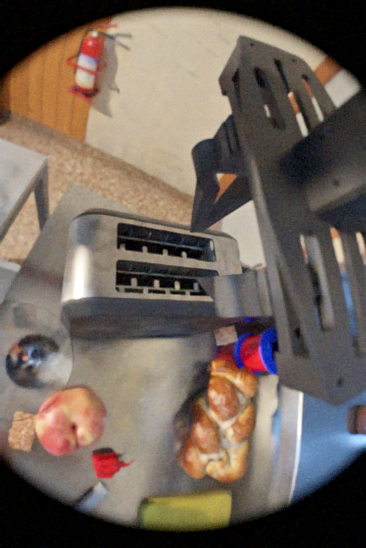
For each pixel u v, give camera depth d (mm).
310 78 91
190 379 429
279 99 79
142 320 281
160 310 269
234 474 341
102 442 328
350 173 57
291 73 87
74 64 968
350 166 57
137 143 1488
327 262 70
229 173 116
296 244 67
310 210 72
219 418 366
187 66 1034
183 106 1221
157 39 939
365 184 54
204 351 463
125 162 1636
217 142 110
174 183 1729
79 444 265
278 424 466
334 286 69
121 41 963
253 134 71
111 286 247
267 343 438
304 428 305
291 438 306
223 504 346
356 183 56
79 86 1080
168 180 1716
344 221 77
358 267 75
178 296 279
